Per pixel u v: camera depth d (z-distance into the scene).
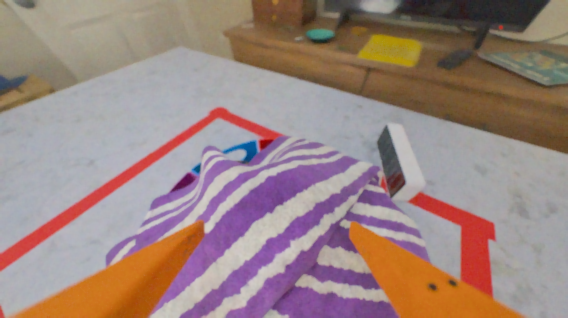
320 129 0.454
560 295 0.234
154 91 0.595
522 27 0.573
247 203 0.126
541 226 0.290
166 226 0.174
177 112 0.515
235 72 0.672
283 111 0.507
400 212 0.207
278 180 0.134
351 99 0.539
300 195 0.135
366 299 0.144
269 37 0.743
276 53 0.767
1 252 0.282
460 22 0.634
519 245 0.273
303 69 0.751
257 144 0.279
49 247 0.286
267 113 0.503
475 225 0.293
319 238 0.126
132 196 0.342
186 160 0.397
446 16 0.641
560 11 0.599
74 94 0.593
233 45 0.860
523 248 0.270
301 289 0.128
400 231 0.188
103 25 1.138
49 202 0.337
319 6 0.945
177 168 0.383
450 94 0.547
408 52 0.585
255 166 0.158
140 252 0.085
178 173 0.375
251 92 0.577
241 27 0.845
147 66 0.724
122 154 0.413
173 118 0.497
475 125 0.567
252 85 0.606
